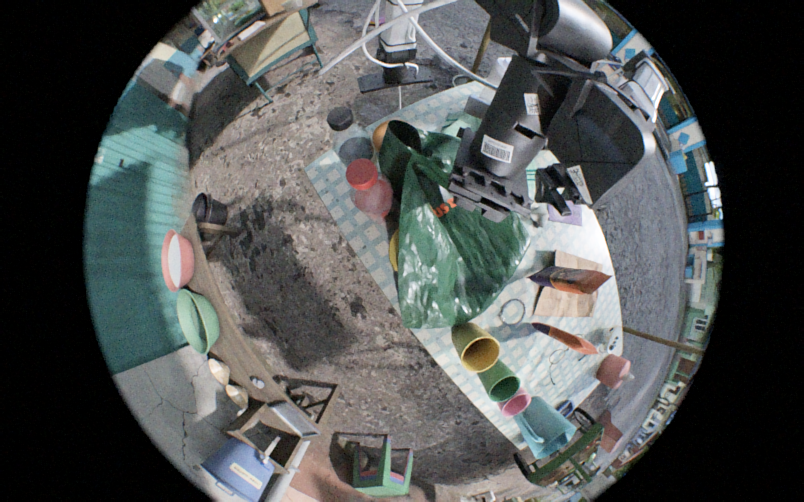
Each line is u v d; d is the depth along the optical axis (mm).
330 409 826
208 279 649
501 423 374
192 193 1125
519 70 77
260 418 619
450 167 341
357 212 396
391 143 260
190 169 1090
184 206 999
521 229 369
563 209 233
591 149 61
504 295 389
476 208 379
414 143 304
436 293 316
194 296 545
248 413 526
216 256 1088
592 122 55
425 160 260
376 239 394
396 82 396
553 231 394
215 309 644
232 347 637
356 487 540
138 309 280
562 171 243
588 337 382
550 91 67
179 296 525
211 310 613
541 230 394
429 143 377
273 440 581
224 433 320
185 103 913
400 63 330
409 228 274
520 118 103
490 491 950
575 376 377
